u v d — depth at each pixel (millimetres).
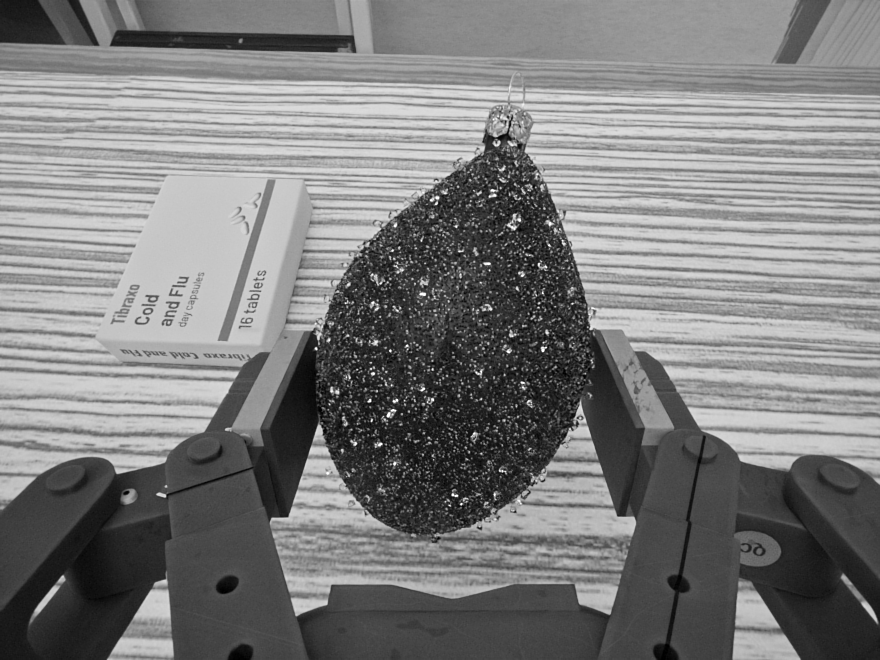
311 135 308
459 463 108
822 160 294
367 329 109
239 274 234
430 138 306
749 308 247
